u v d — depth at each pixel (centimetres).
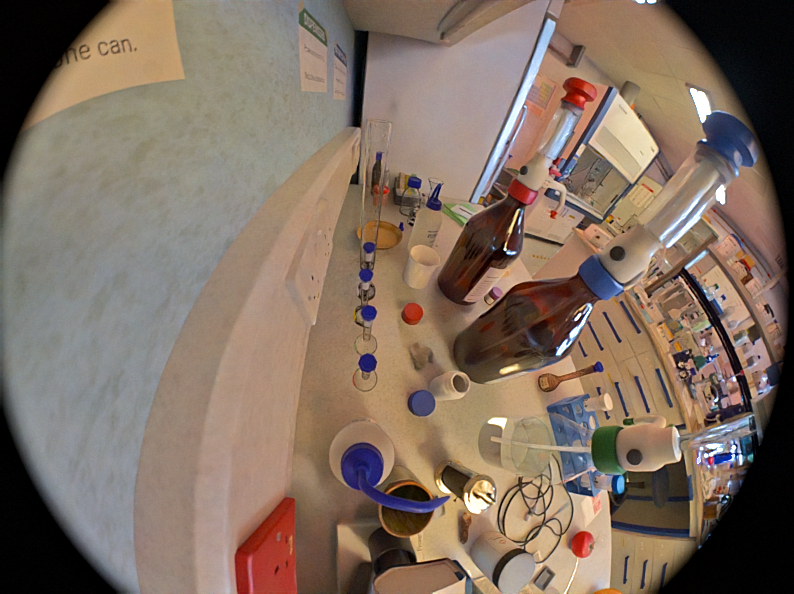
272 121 14.0
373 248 30.0
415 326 39.6
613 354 80.2
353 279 44.8
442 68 41.5
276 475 9.5
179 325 7.8
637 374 61.1
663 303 64.1
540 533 15.1
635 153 109.8
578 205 196.7
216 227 10.5
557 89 128.3
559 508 17.6
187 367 6.9
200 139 7.0
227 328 8.6
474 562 12.8
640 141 94.8
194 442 5.0
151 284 5.9
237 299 9.8
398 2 15.7
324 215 20.8
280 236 13.8
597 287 13.2
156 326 6.2
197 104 5.7
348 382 30.8
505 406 31.0
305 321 19.1
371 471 11.7
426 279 42.9
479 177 79.1
